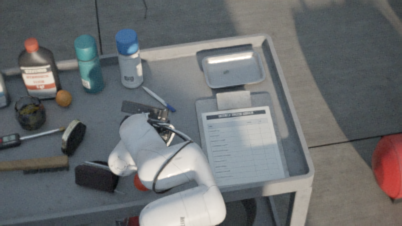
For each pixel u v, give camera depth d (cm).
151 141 158.1
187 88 214.0
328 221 274.8
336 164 291.4
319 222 274.6
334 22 343.1
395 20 343.4
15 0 358.5
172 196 140.2
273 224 257.0
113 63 219.8
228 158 197.3
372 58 327.9
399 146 263.5
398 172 260.8
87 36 200.9
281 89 210.8
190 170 144.9
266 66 218.8
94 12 351.1
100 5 354.2
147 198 190.2
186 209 137.8
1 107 209.6
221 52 222.9
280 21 344.2
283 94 209.1
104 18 348.2
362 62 326.4
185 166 144.6
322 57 328.8
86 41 199.7
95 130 204.8
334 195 282.1
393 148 263.6
